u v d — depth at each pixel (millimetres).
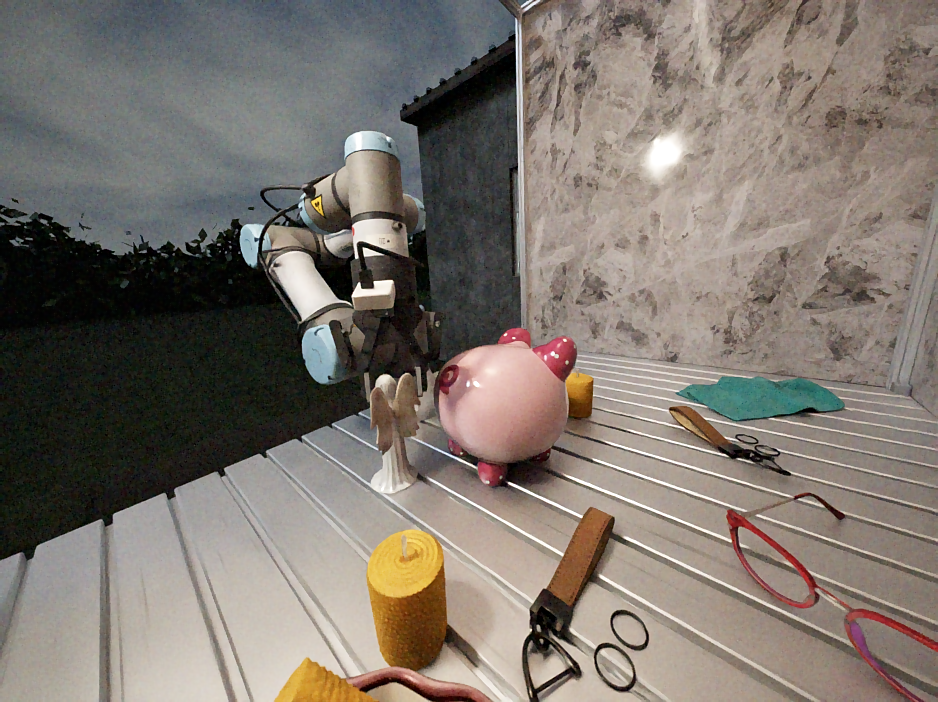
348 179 353
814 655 209
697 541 295
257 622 249
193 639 240
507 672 208
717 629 225
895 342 578
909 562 266
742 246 685
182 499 399
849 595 249
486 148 3042
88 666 228
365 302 289
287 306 464
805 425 483
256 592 272
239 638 238
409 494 381
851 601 239
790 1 580
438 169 3504
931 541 287
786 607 237
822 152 589
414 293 371
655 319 821
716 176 690
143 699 207
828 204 597
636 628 229
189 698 206
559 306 987
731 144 665
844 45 552
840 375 630
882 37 527
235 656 228
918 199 534
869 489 347
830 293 617
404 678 169
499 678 207
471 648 223
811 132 593
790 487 356
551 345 409
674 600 246
